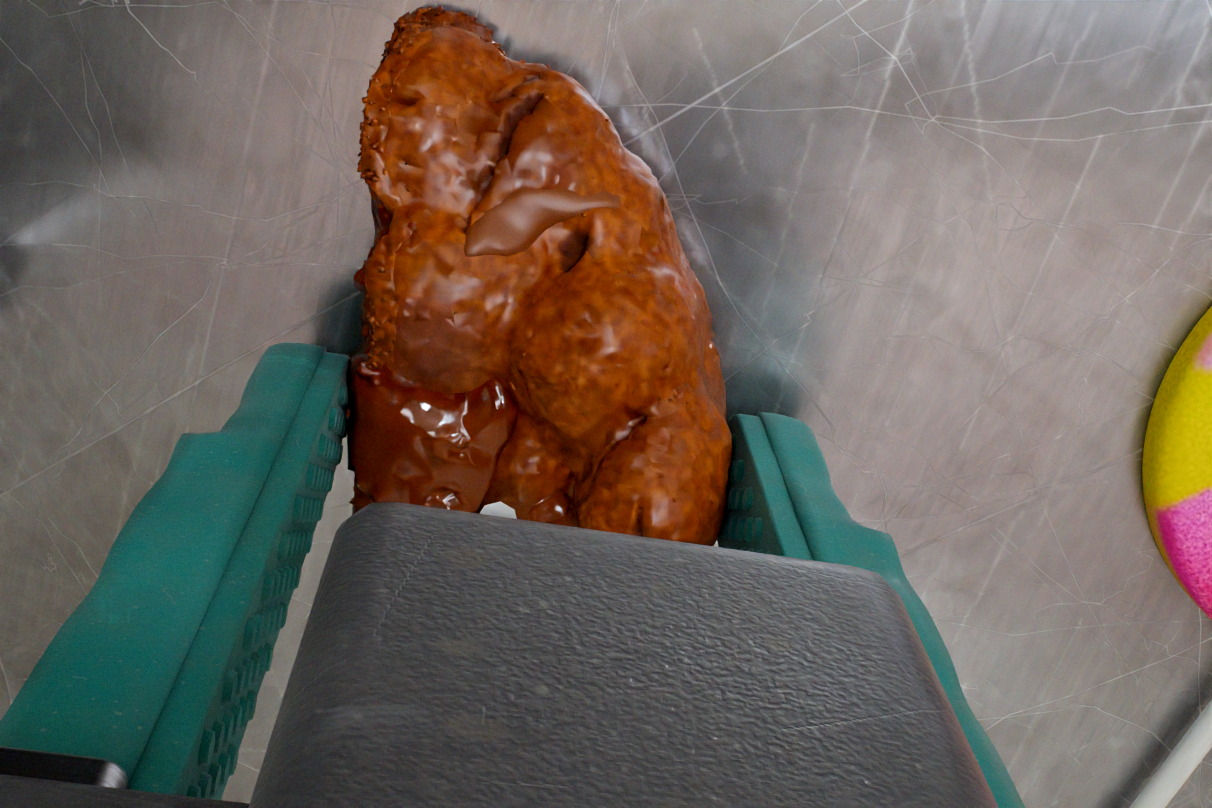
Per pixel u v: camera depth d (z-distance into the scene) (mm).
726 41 181
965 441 198
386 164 169
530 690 60
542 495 177
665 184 189
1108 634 207
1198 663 208
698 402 173
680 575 72
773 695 63
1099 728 213
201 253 196
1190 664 208
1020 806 114
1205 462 187
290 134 190
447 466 176
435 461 176
